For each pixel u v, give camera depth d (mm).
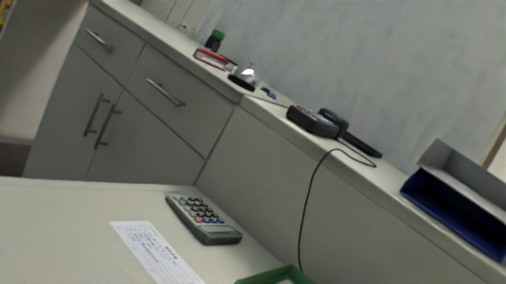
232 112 1029
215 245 791
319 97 1490
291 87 1558
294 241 876
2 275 427
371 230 791
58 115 1451
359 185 816
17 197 581
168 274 627
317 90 1493
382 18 1397
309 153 882
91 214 662
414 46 1330
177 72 1139
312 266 847
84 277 516
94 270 541
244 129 975
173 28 1691
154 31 1254
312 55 1529
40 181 659
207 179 1017
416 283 730
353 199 819
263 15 1662
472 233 822
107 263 571
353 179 824
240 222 953
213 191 1003
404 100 1335
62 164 1402
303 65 1541
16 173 1896
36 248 509
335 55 1471
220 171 998
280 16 1623
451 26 1268
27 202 586
